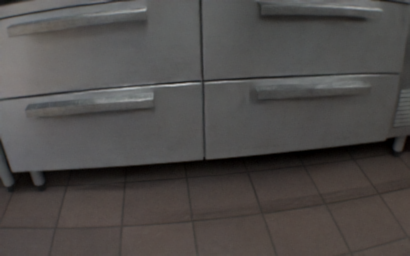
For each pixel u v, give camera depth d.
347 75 0.931
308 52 0.883
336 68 0.914
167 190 1.092
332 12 0.798
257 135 0.993
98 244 0.894
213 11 0.806
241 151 1.014
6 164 1.028
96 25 0.789
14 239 0.889
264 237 0.909
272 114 0.964
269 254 0.856
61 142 0.934
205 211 1.007
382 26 0.862
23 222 0.952
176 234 0.930
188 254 0.868
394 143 1.175
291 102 0.952
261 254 0.858
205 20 0.815
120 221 0.974
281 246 0.877
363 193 1.033
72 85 0.857
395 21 0.857
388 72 0.938
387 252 0.815
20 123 0.890
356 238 0.875
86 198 1.058
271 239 0.904
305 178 1.118
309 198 1.034
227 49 0.857
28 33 0.741
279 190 1.074
